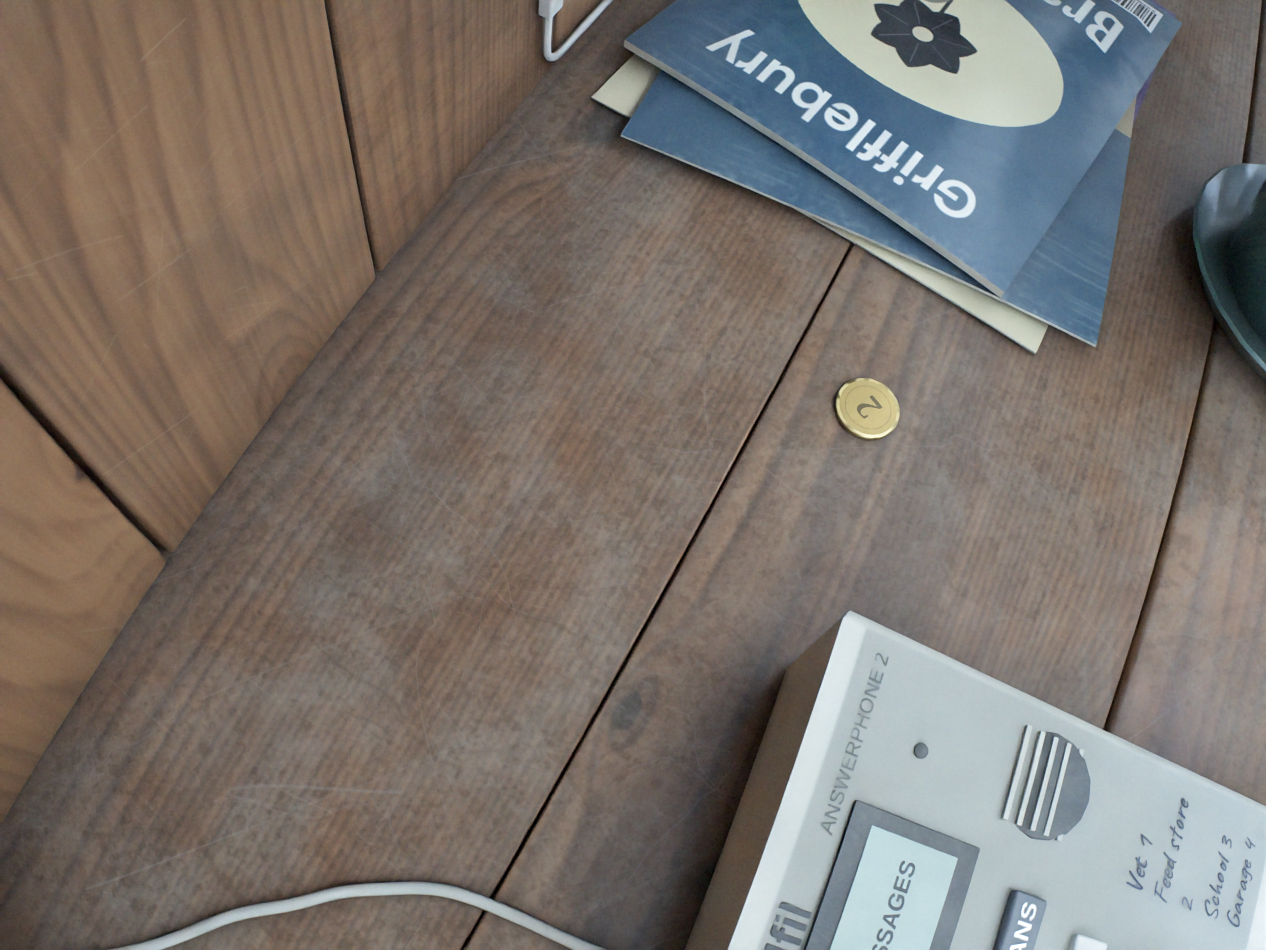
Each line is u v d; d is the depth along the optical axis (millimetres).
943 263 391
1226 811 284
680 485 350
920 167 393
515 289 373
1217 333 405
